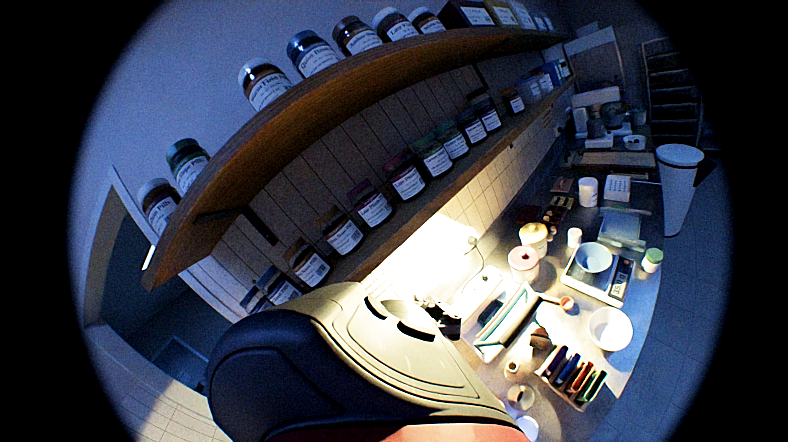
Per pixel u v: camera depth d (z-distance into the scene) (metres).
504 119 0.479
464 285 0.669
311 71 0.201
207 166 0.140
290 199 0.381
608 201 0.419
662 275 0.389
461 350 0.474
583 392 0.153
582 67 0.708
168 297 1.414
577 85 0.876
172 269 0.162
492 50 0.359
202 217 0.173
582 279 0.333
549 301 0.399
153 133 0.145
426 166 0.358
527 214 0.689
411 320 0.082
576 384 0.172
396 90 0.387
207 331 2.024
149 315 0.959
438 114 0.474
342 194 0.433
